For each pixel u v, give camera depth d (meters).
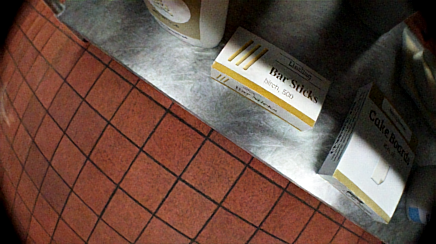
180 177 0.667
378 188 0.377
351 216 0.433
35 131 0.653
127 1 0.495
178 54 0.473
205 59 0.474
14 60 0.697
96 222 0.622
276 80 0.411
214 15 0.340
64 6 0.486
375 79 0.496
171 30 0.443
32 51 0.708
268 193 0.669
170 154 0.674
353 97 0.481
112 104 0.689
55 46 0.716
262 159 0.447
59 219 0.608
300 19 0.508
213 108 0.458
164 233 0.632
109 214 0.629
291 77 0.414
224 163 0.678
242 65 0.412
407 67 0.507
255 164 0.682
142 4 0.494
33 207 0.601
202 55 0.475
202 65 0.472
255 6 0.506
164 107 0.699
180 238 0.632
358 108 0.428
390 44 0.527
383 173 0.383
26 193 0.605
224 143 0.688
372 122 0.400
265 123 0.458
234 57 0.414
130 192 0.647
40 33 0.725
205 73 0.469
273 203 0.664
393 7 0.377
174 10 0.352
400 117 0.408
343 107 0.475
